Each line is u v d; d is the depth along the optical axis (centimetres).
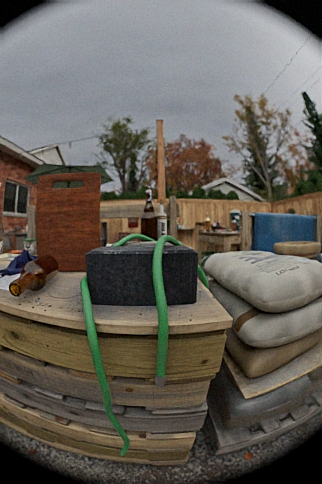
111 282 30.9
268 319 36.9
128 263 30.9
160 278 26.0
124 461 27.9
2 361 27.3
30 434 28.5
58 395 27.7
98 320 24.9
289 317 34.6
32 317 24.4
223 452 28.7
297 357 37.5
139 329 24.1
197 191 681.9
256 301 37.7
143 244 48.2
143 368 25.2
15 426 28.5
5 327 25.6
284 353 34.6
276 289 34.8
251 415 35.4
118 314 27.5
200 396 26.9
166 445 25.1
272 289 35.3
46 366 27.7
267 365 33.4
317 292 34.8
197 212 574.1
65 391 27.2
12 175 423.3
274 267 44.9
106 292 30.9
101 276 30.8
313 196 344.0
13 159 413.7
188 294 31.2
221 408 44.8
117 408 27.2
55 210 54.4
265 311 37.9
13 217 447.4
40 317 24.4
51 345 25.4
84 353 25.3
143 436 26.3
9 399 26.5
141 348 25.1
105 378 20.8
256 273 45.0
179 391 26.9
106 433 25.7
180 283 31.1
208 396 58.2
